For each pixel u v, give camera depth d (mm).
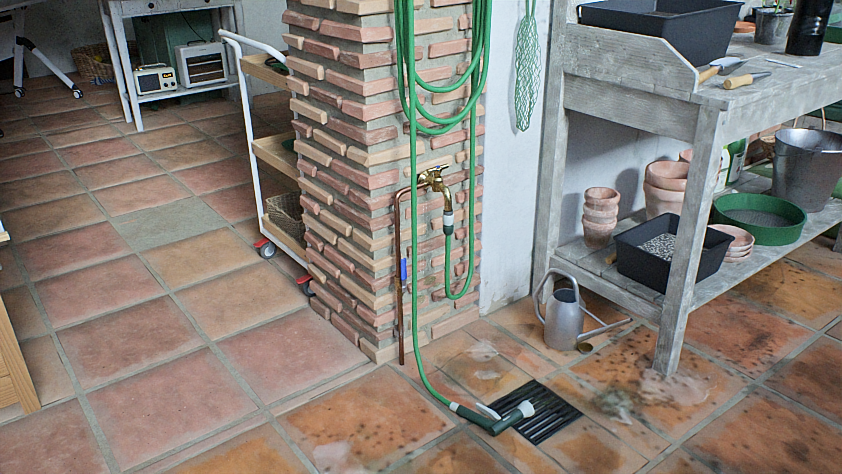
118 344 2256
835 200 2685
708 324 2310
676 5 2118
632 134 2525
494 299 2372
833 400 1959
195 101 4904
